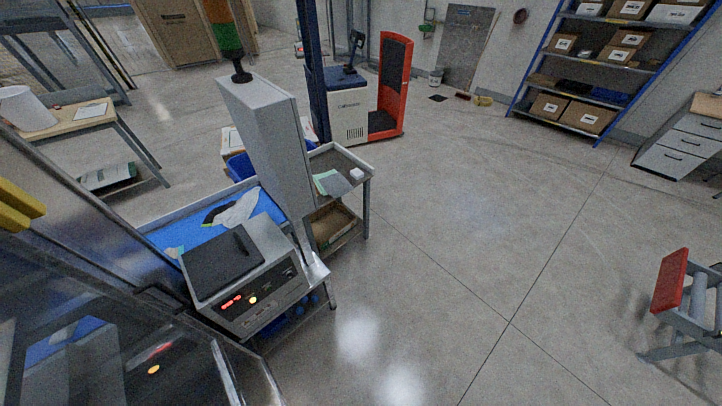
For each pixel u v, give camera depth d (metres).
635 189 2.629
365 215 1.880
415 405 1.342
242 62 5.951
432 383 1.413
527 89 3.812
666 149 2.622
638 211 2.396
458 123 3.708
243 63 5.892
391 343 1.560
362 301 1.753
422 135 3.448
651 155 2.729
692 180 2.738
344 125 2.899
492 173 2.825
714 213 2.379
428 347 1.544
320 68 2.400
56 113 2.042
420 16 4.584
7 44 3.052
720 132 2.311
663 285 1.394
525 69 3.745
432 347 1.544
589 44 3.106
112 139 3.350
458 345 1.553
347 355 1.512
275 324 1.442
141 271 0.655
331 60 6.095
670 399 1.367
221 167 2.899
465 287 1.830
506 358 1.503
